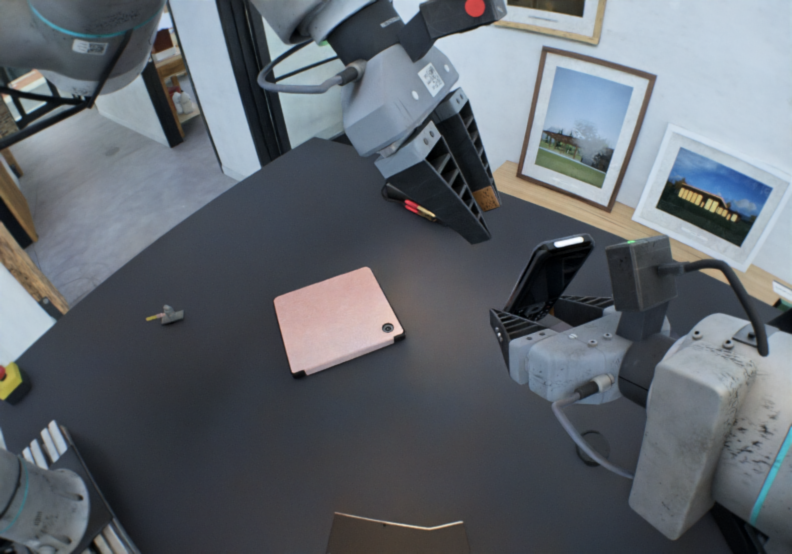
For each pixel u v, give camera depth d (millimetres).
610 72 865
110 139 4066
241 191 1080
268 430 579
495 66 1096
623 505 464
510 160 1301
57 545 359
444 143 233
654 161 963
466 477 519
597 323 254
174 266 865
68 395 611
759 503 108
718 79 705
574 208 1099
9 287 1400
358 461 543
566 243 264
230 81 2070
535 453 536
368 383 636
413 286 784
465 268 814
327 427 583
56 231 2655
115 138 4057
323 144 1256
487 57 1091
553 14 856
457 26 180
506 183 1198
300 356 656
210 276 833
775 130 671
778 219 785
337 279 782
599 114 946
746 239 841
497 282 782
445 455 545
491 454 541
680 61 744
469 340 688
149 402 609
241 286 806
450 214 253
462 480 516
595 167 1034
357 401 613
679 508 135
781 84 599
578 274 788
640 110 864
